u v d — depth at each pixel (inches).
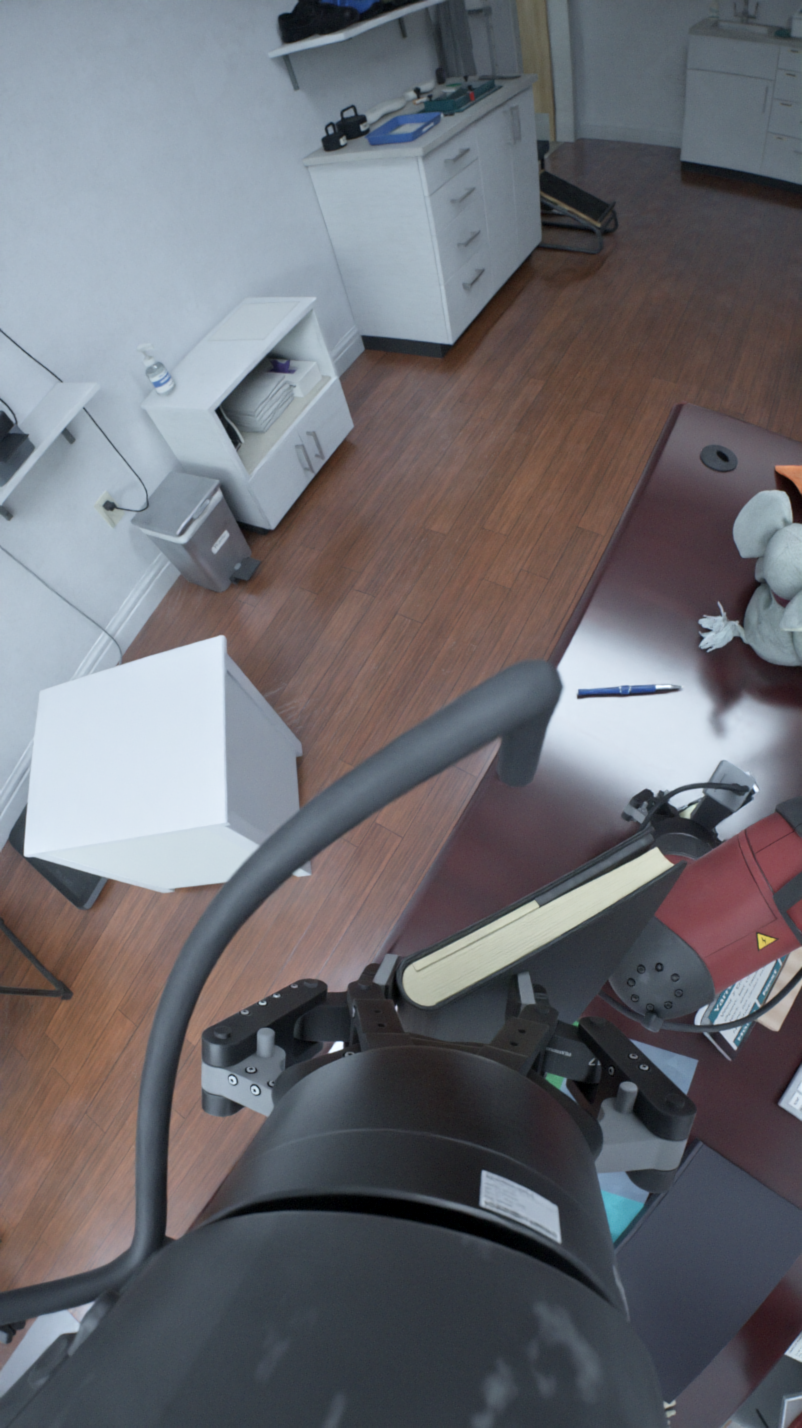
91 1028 64.46
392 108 51.58
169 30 31.23
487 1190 2.53
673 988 12.48
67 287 44.77
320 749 65.09
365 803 2.29
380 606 67.97
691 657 25.95
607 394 66.82
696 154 72.84
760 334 61.58
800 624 19.09
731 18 46.42
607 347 69.32
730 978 11.97
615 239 76.75
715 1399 15.67
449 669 62.85
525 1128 3.19
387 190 53.61
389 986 7.85
